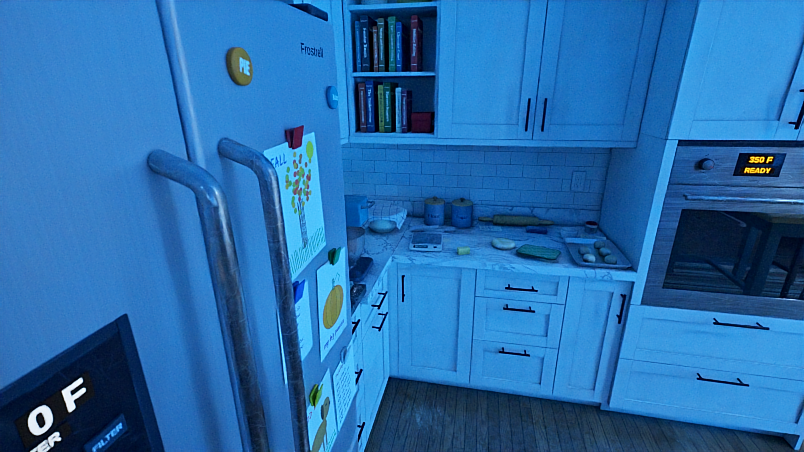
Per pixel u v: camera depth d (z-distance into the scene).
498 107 1.886
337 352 0.899
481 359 2.056
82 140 0.299
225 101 0.458
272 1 0.546
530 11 1.724
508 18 1.755
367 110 2.056
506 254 1.921
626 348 1.856
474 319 1.985
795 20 1.351
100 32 0.309
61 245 0.289
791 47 1.377
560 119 1.852
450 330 2.043
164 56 0.370
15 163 0.259
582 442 1.904
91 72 0.303
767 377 1.774
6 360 0.261
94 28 0.304
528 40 1.762
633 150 1.855
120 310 0.339
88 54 0.301
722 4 1.372
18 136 0.260
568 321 1.889
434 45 2.145
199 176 0.356
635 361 1.870
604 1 1.669
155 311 0.376
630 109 1.776
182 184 0.362
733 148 1.501
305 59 0.652
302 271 0.688
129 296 0.347
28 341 0.273
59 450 0.297
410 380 2.301
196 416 0.443
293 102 0.619
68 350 0.298
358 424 1.650
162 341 0.387
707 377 1.827
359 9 1.888
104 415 0.331
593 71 1.761
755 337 1.732
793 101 1.419
